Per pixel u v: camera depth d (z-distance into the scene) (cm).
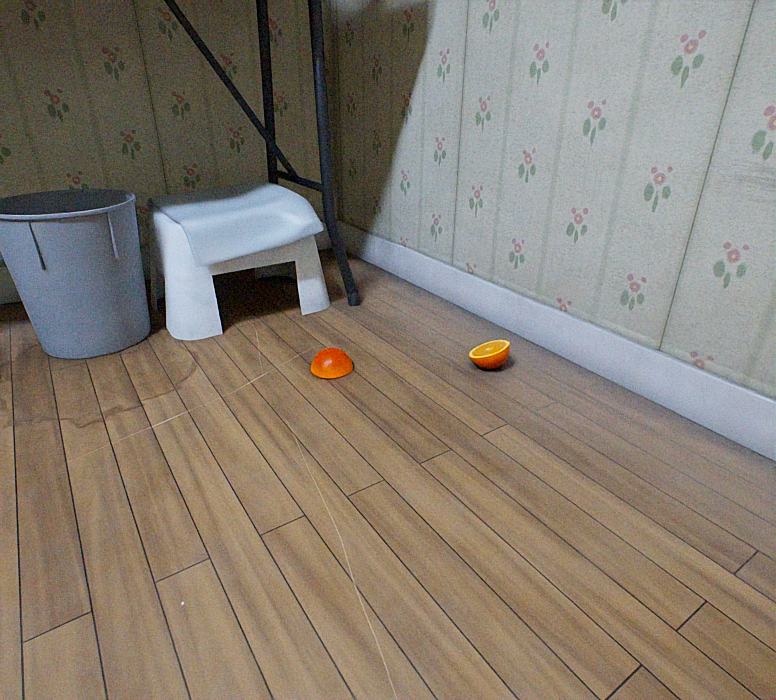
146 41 116.1
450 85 106.9
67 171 116.9
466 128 106.2
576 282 93.1
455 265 119.9
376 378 90.6
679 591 52.7
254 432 76.0
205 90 126.5
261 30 115.6
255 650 46.6
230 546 57.1
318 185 111.5
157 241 105.7
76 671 44.7
